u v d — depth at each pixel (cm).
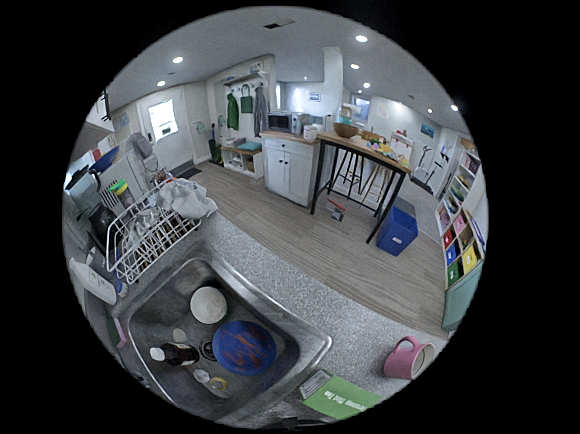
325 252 136.7
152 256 32.5
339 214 172.9
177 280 30.7
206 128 275.1
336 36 40.7
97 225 23.5
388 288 99.8
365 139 111.8
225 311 33.5
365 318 21.5
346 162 291.4
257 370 23.5
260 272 31.4
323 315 23.7
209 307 38.0
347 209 179.8
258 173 230.9
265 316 24.3
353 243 141.9
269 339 31.1
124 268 27.6
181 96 178.5
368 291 102.5
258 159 215.4
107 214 28.7
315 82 306.2
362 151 91.3
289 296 27.3
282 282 29.6
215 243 37.1
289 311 24.7
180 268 31.0
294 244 145.0
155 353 12.8
